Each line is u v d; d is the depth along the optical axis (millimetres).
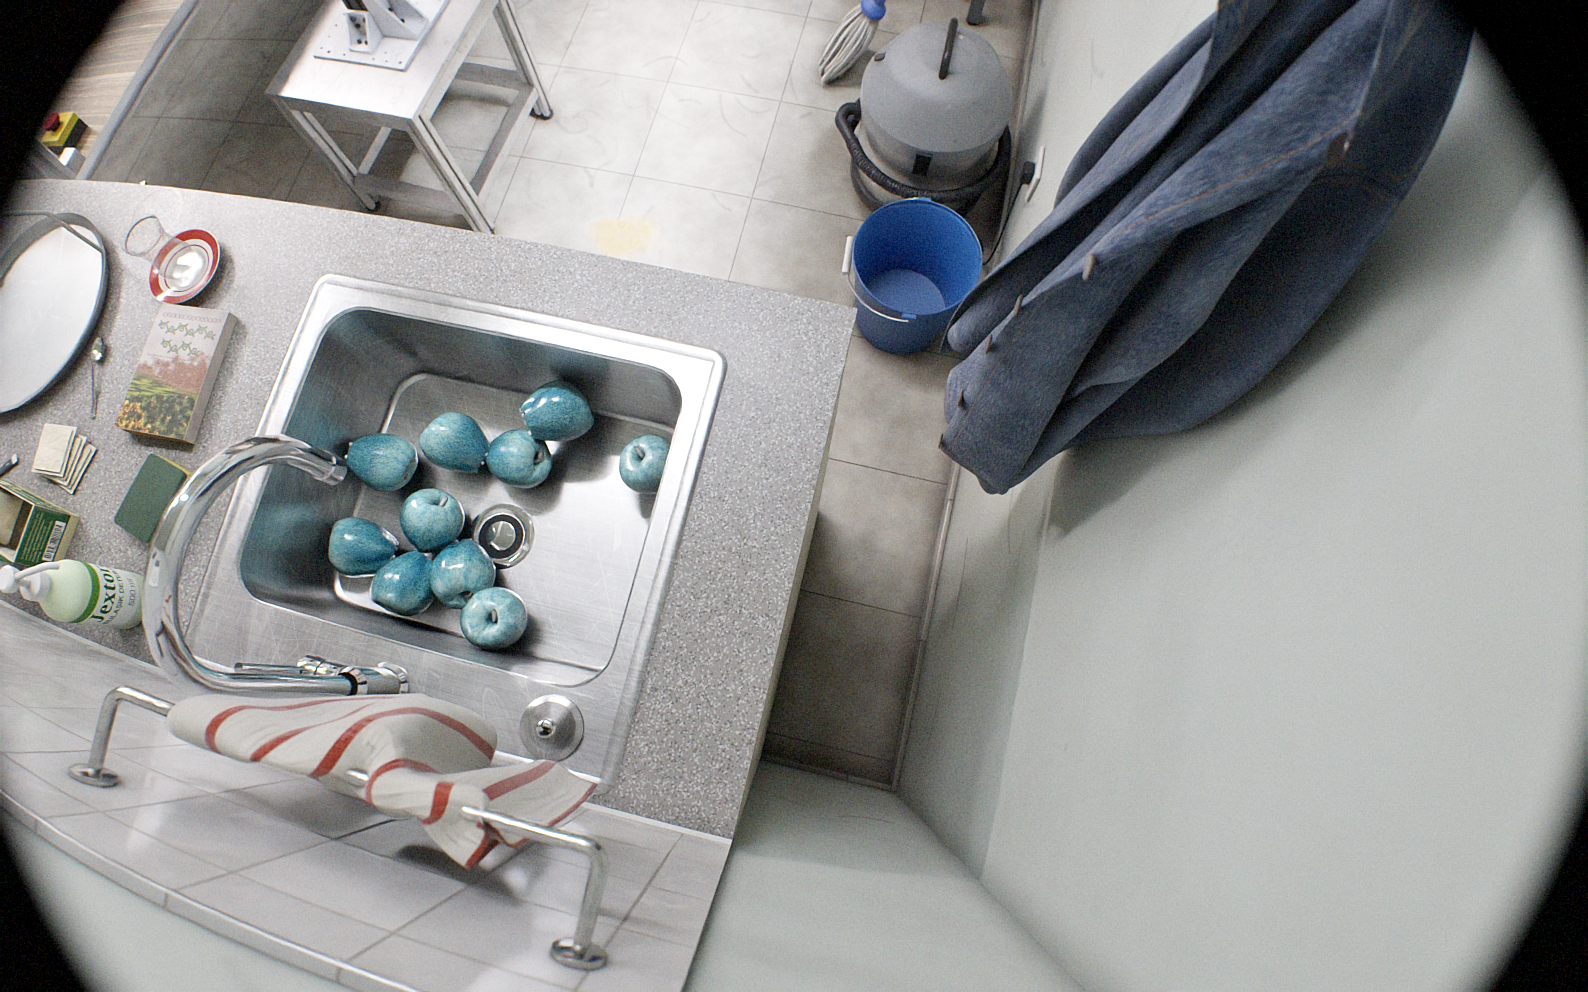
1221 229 406
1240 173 359
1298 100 317
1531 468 260
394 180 1781
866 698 1651
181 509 443
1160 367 634
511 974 346
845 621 1687
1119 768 584
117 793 397
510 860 518
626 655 773
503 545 970
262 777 531
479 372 980
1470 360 305
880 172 1674
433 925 375
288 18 2083
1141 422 664
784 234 1896
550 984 347
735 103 1984
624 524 979
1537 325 263
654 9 2060
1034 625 895
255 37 2070
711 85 1998
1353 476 380
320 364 862
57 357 849
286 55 2048
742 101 1985
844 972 481
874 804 1303
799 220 1905
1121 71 1011
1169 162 403
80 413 836
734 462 820
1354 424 387
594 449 1001
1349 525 376
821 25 2045
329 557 900
